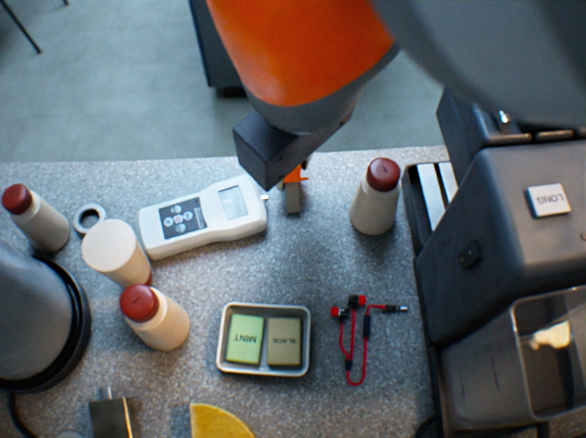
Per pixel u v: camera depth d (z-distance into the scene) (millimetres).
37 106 2016
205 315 498
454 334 390
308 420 411
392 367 438
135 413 423
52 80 2123
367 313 475
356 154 628
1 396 434
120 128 1884
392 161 489
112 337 485
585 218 275
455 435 357
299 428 406
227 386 442
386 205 497
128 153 1794
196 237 537
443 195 563
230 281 524
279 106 315
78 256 557
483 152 326
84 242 453
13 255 413
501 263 279
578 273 265
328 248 541
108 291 524
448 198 527
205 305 506
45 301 428
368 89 1907
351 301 485
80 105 1993
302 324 479
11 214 500
